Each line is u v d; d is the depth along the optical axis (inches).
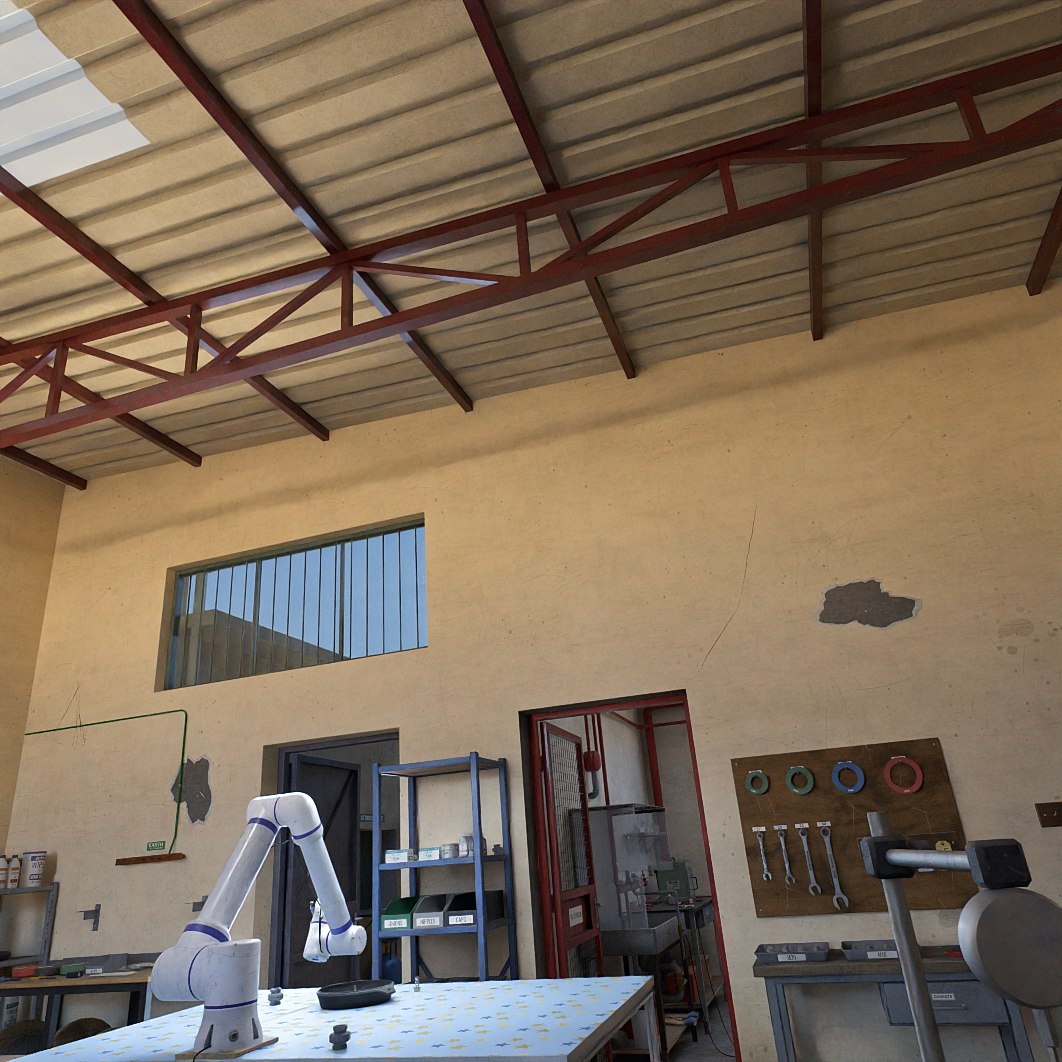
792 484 172.83
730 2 112.31
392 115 128.18
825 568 164.58
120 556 232.81
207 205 143.56
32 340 174.07
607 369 196.78
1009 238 157.11
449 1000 118.92
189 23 113.36
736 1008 144.12
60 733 218.05
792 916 145.94
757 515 173.13
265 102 125.46
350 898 217.89
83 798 208.17
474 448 203.87
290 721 195.10
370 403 209.11
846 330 180.59
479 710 179.58
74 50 115.58
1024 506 155.94
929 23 115.02
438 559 196.41
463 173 139.56
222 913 107.71
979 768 143.92
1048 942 16.23
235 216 146.65
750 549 171.14
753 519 173.13
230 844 189.35
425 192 142.95
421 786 178.17
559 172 138.38
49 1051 106.37
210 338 179.21
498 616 185.79
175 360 188.63
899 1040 134.86
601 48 118.00
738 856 152.15
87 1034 173.05
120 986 159.30
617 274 163.73
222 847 189.79
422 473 206.71
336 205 144.23
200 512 228.12
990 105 128.91
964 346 170.39
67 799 209.79
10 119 126.13
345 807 223.49
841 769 150.05
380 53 116.91
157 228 148.59
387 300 168.46
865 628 158.14
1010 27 116.02
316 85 122.87
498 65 115.73
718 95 126.32
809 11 109.50
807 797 150.90
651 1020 123.42
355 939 121.40
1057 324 165.48
